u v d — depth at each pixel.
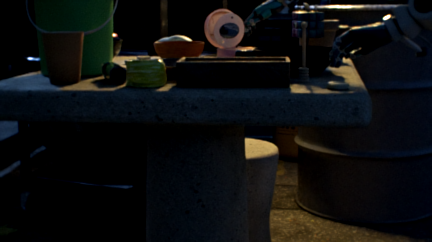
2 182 3.304
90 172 2.719
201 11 3.426
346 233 2.537
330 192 2.684
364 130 2.575
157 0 2.255
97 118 1.132
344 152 2.612
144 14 3.458
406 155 2.578
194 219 1.396
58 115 1.140
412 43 1.093
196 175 1.382
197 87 1.150
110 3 1.349
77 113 1.133
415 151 2.600
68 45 1.189
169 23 3.482
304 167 2.805
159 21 2.266
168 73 1.257
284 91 1.091
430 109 2.620
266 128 4.653
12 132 4.588
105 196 2.491
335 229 2.582
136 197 2.431
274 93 1.086
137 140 4.285
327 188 2.691
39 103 1.141
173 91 1.114
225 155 1.399
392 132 2.566
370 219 2.631
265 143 2.097
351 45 1.130
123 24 3.502
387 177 2.597
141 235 2.534
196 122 1.109
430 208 2.719
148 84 1.150
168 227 1.414
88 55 1.319
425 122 2.611
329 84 1.105
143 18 3.462
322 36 1.538
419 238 2.477
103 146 3.151
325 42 1.636
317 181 2.728
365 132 2.575
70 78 1.207
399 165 2.594
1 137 4.419
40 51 1.341
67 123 3.786
